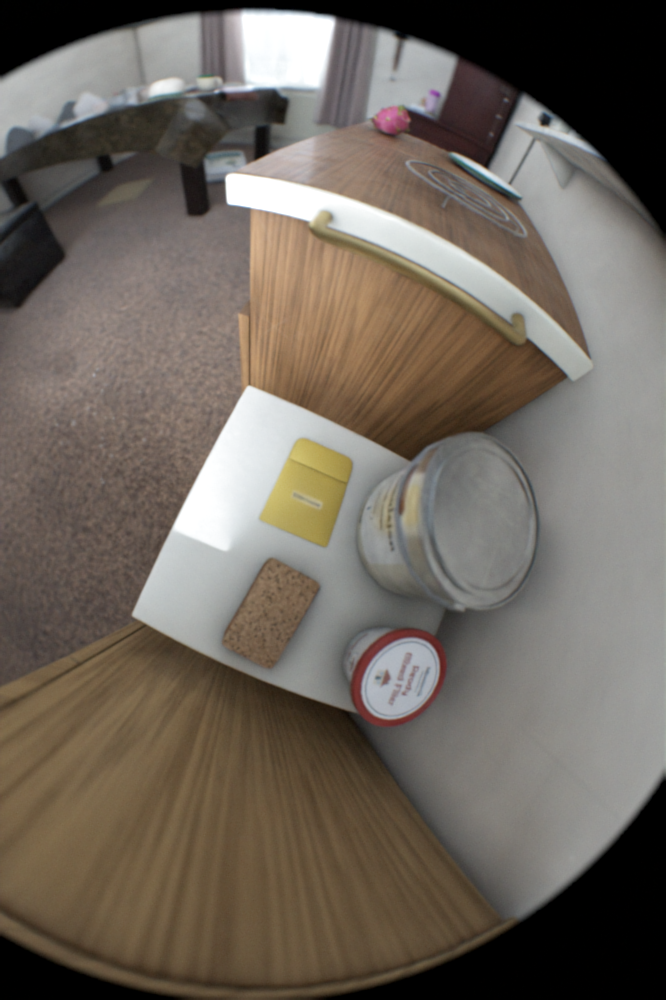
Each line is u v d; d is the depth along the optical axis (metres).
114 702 0.228
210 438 0.887
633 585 0.097
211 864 0.090
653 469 0.091
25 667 0.761
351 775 0.240
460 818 0.133
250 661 0.346
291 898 0.068
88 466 0.874
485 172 0.231
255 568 0.366
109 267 1.036
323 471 0.381
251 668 0.345
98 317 0.978
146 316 0.972
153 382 0.920
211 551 0.369
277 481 0.381
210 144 0.652
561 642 0.159
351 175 0.178
